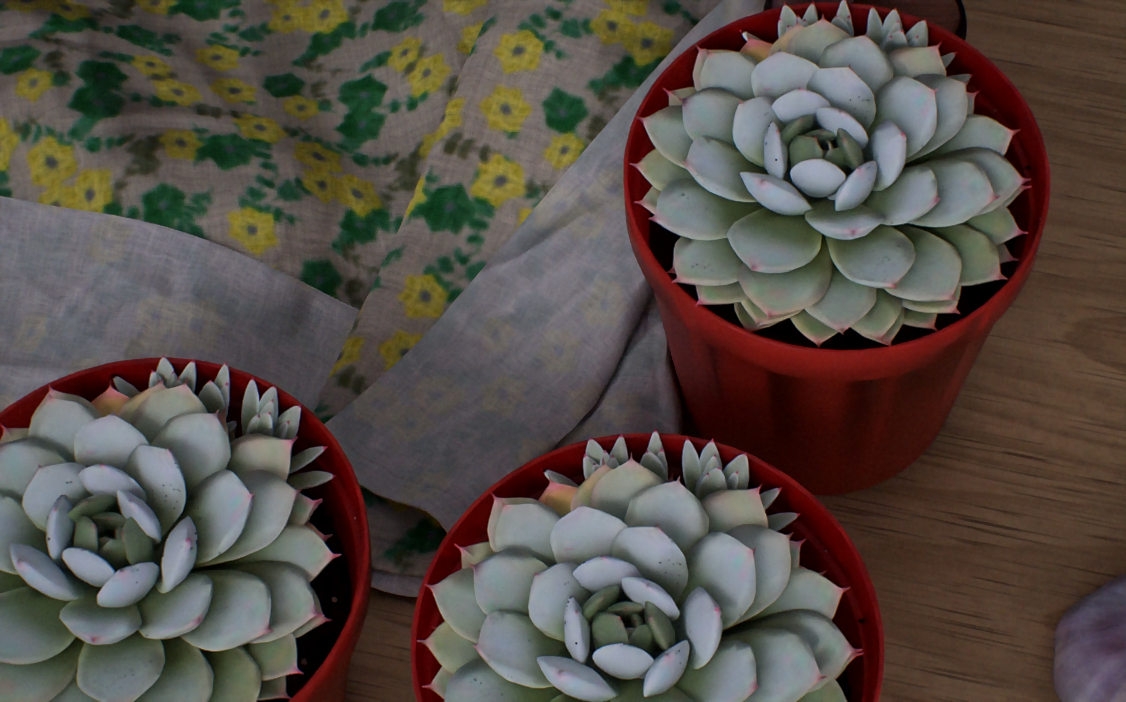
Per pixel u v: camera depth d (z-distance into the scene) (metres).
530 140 0.887
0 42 0.898
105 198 0.864
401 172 0.898
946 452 0.846
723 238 0.761
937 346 0.748
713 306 0.782
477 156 0.882
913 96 0.773
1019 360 0.864
